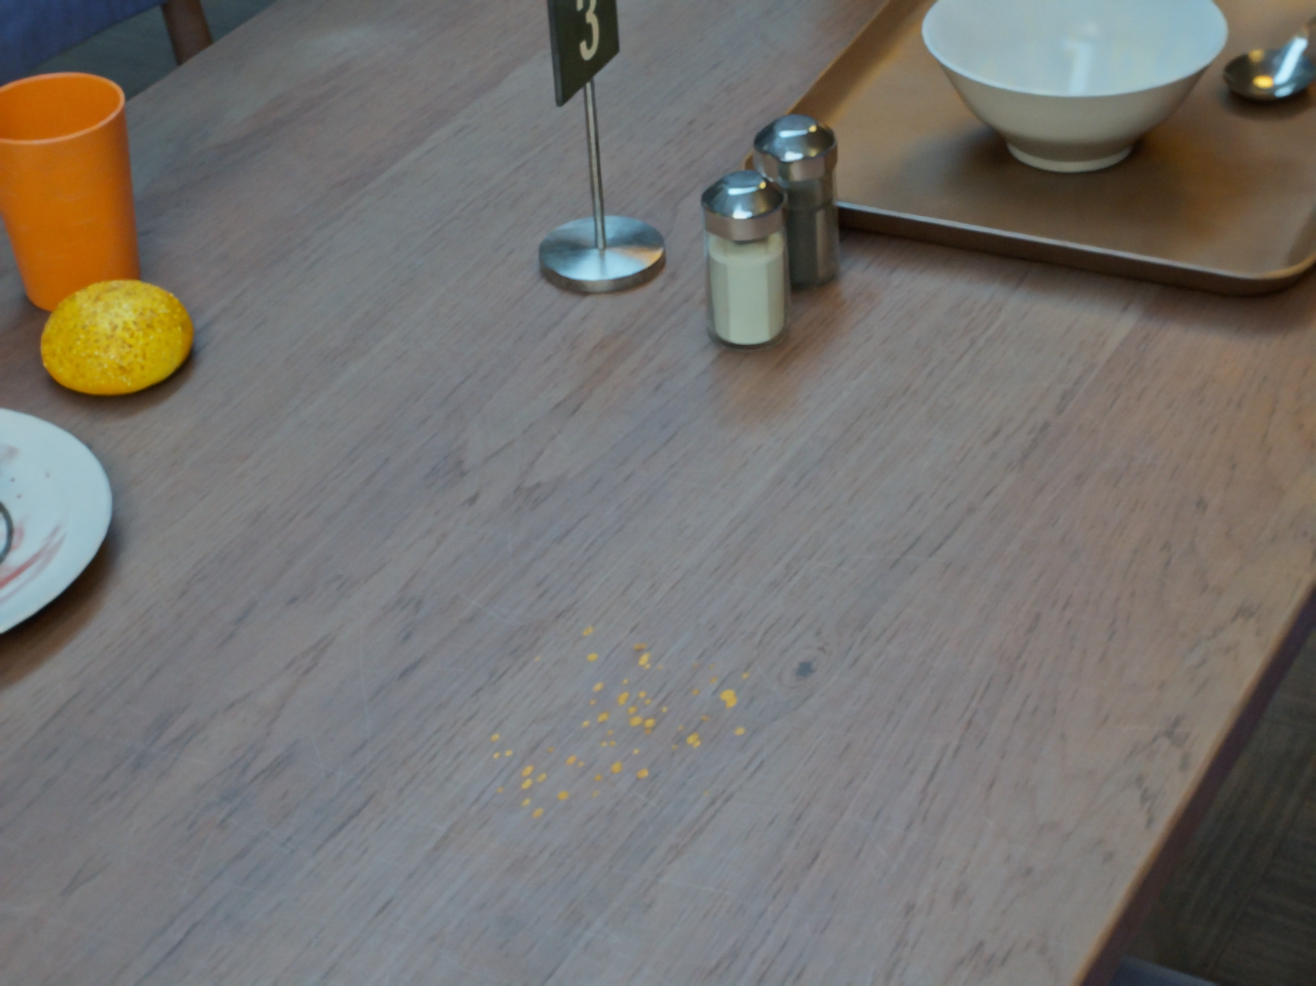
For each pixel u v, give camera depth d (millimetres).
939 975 937
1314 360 1244
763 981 940
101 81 1333
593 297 1329
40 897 996
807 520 1164
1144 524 1147
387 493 1199
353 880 994
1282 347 1255
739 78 1517
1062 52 1446
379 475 1211
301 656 1106
